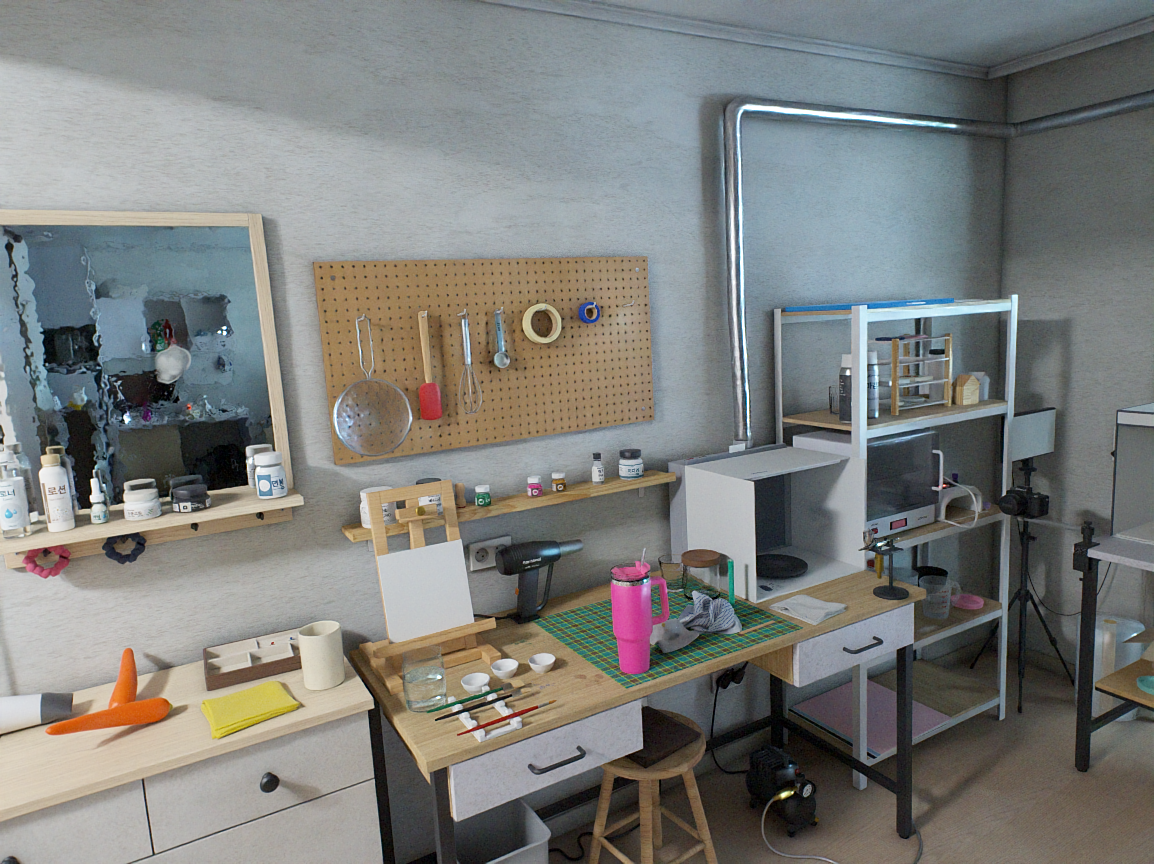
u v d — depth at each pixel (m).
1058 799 2.369
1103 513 2.904
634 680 1.682
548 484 2.184
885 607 2.031
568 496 2.087
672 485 2.334
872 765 2.583
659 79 2.222
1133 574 2.842
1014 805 2.351
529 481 2.083
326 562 1.897
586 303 2.137
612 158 2.173
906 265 2.832
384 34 1.832
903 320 2.856
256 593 1.823
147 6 1.595
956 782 2.473
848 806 2.384
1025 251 3.028
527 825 1.945
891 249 2.783
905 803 2.207
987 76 2.924
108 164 1.590
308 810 1.517
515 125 2.019
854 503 2.276
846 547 2.324
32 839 1.292
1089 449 2.917
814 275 2.608
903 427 2.377
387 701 1.654
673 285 2.324
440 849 1.485
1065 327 2.936
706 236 2.366
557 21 2.046
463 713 1.546
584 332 2.168
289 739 1.484
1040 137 2.929
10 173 1.513
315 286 1.811
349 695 1.562
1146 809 2.307
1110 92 2.712
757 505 2.437
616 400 2.246
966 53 2.712
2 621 1.585
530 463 2.148
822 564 2.330
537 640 1.917
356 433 1.881
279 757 1.478
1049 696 2.957
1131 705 2.606
